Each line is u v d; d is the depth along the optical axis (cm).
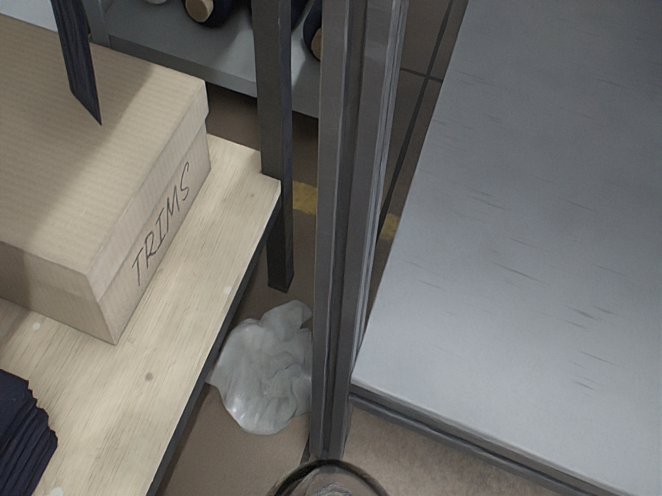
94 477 57.5
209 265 70.4
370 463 82.2
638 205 76.9
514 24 94.8
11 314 65.8
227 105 116.0
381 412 65.4
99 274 56.8
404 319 66.5
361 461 82.3
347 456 82.5
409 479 81.4
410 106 118.6
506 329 66.6
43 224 57.2
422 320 66.6
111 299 61.1
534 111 84.8
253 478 80.3
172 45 108.5
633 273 71.4
